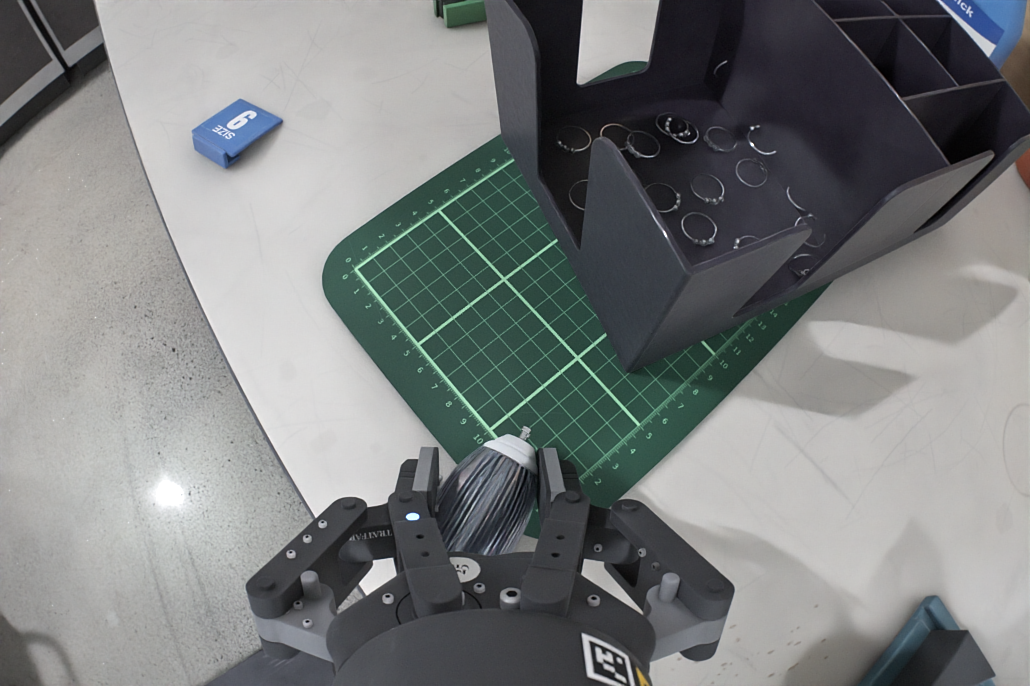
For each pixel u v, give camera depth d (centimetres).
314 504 25.5
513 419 26.7
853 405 27.1
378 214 30.3
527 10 24.8
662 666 23.0
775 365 27.8
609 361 27.6
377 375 27.7
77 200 135.1
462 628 10.8
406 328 28.2
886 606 23.4
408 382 27.2
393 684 9.7
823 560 24.4
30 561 100.7
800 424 26.8
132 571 102.2
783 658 22.8
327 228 30.4
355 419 26.9
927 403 27.0
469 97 33.5
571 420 26.6
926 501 25.1
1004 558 23.6
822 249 29.5
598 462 26.0
